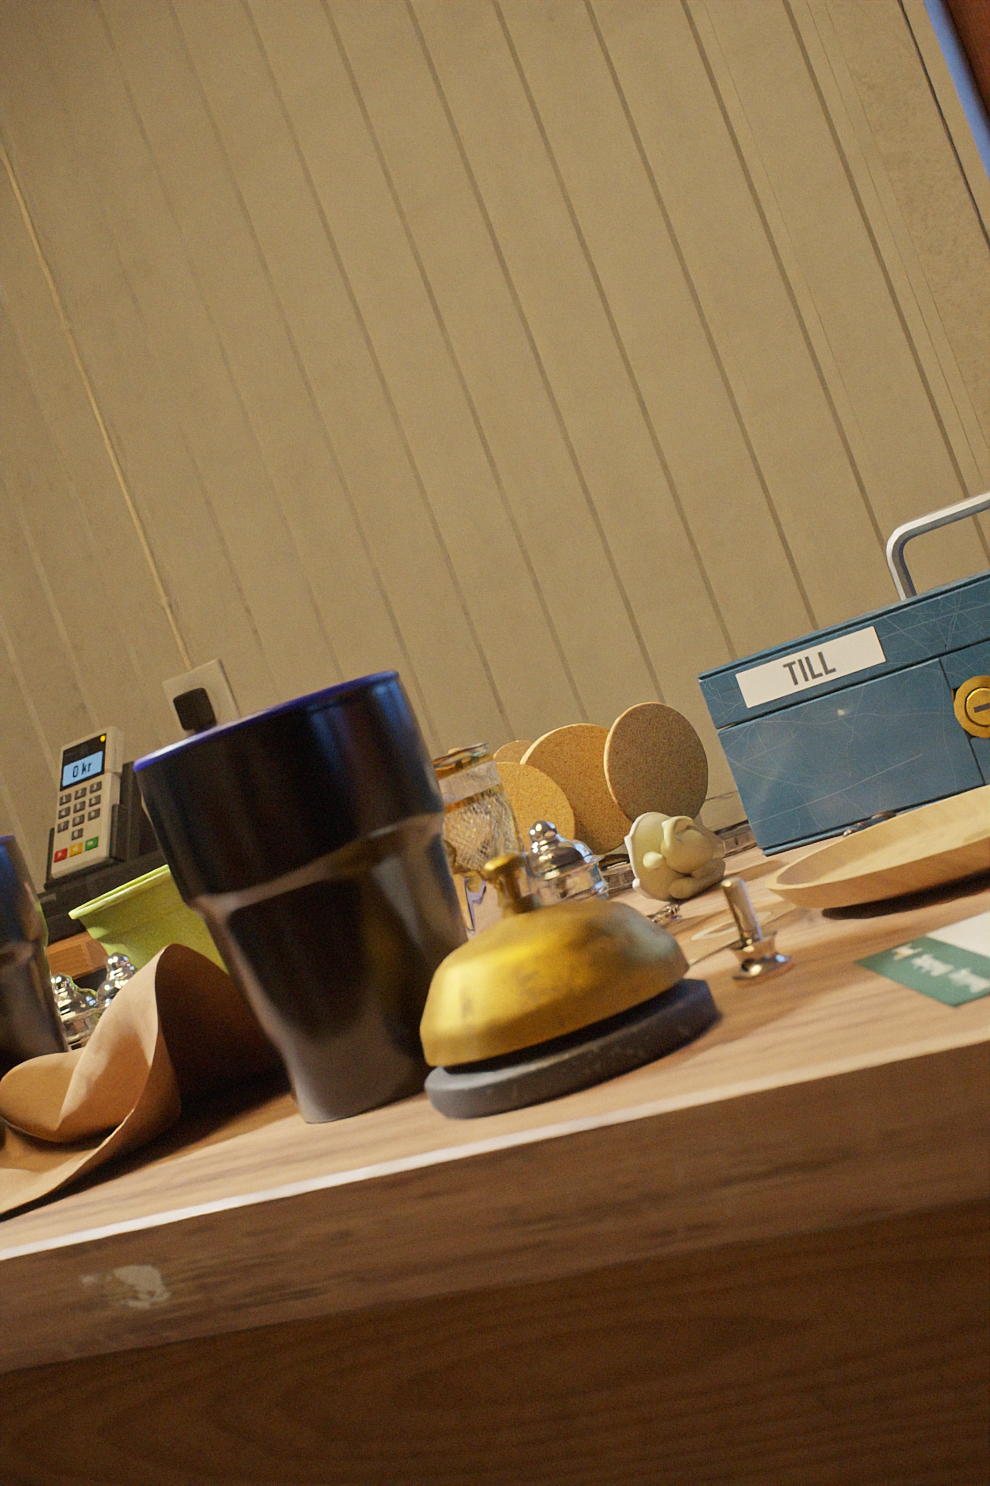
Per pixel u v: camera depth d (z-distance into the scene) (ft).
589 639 6.283
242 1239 1.813
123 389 7.052
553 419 6.213
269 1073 2.516
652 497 6.088
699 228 5.862
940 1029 1.471
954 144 5.449
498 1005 1.757
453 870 2.355
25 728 7.574
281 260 6.621
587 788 3.340
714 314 5.909
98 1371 2.178
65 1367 2.203
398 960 2.006
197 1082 2.536
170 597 7.108
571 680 6.356
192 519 6.997
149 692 7.263
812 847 2.922
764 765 2.980
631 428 6.084
